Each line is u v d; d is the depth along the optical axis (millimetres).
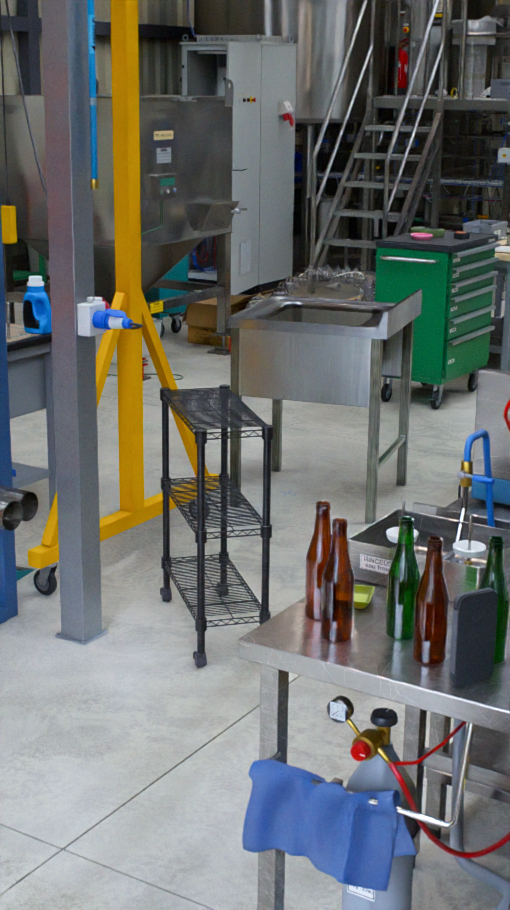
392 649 2373
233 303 9101
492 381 3086
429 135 11008
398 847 2327
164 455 4601
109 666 4247
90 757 3682
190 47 11122
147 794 3497
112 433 6988
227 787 3535
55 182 4028
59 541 4369
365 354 5434
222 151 8595
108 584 4927
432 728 3219
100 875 3142
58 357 4185
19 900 3044
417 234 7554
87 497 4308
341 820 2347
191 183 8354
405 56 13014
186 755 3699
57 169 4013
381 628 2463
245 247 10810
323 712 3957
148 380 8201
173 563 4674
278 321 5510
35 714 3925
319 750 3734
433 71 10847
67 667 4237
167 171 8120
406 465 6143
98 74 12431
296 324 5486
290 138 11374
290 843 2419
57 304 4137
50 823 3357
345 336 5443
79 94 3963
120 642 4427
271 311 5839
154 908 3020
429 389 8049
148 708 3970
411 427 7175
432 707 2221
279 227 11451
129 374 4977
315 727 3866
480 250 7517
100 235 8043
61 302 4126
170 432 7020
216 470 6358
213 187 8572
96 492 4345
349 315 5999
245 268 10870
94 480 4326
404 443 6093
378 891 2567
